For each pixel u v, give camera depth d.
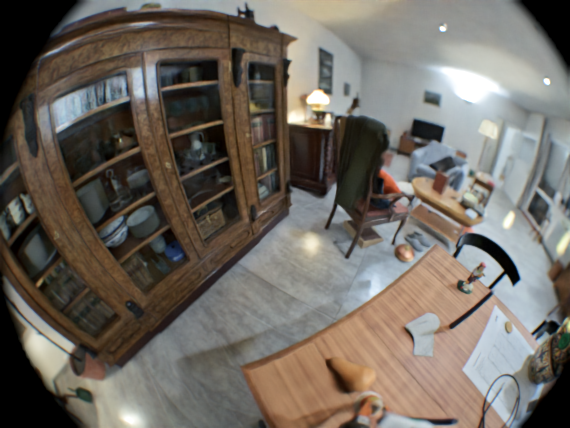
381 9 1.116
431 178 2.435
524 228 1.730
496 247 0.620
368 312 0.465
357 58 3.543
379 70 3.775
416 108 3.823
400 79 3.616
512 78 0.965
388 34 1.829
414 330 0.382
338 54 2.687
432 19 0.910
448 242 1.679
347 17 1.534
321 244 1.743
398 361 0.330
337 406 0.256
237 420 0.535
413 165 2.655
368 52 3.098
